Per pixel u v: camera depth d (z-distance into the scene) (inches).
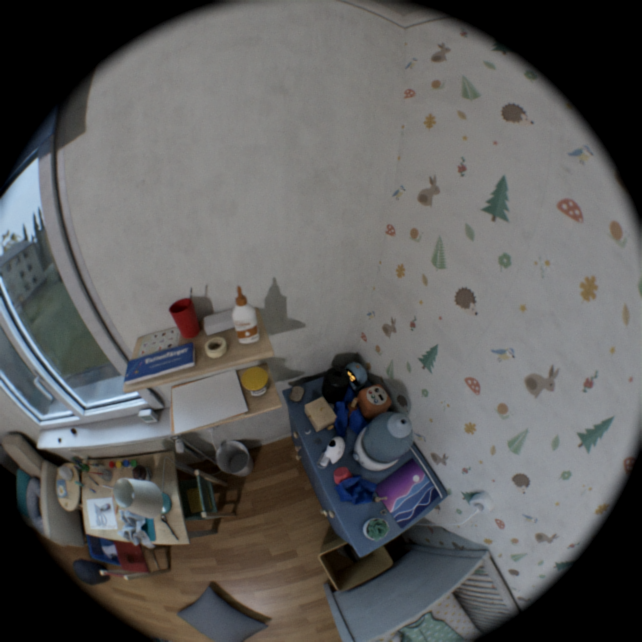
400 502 21.79
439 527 23.16
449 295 19.62
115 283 15.17
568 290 7.05
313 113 12.66
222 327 21.61
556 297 8.32
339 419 32.33
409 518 19.65
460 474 20.18
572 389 7.11
